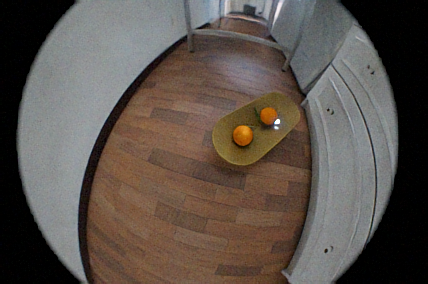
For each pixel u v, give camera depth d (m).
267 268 0.233
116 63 0.398
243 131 0.385
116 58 0.381
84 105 0.305
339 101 0.230
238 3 2.139
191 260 0.280
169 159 0.451
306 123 0.511
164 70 0.703
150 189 0.401
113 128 0.521
